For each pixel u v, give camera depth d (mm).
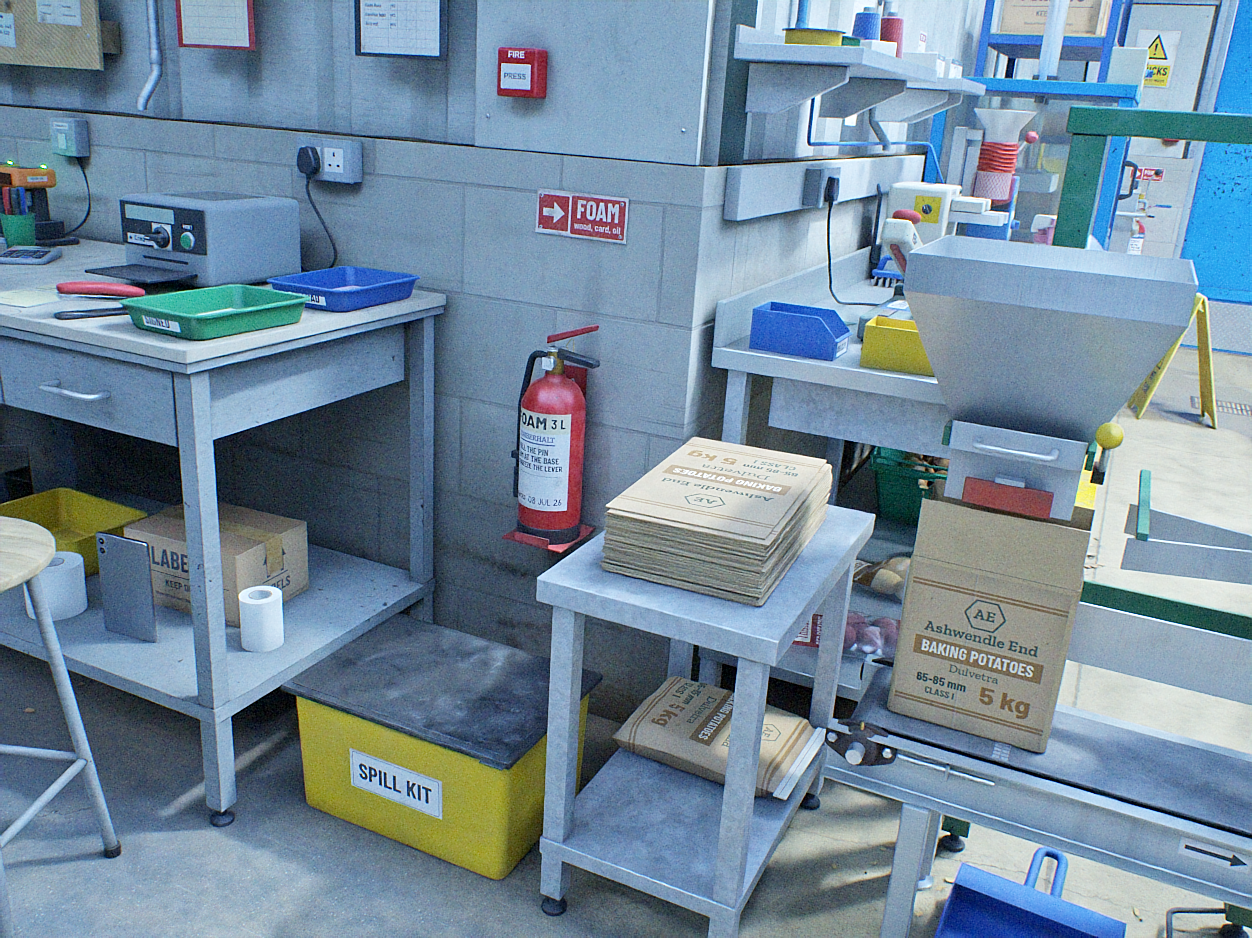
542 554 2348
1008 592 1553
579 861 1741
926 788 1636
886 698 1729
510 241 2173
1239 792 1539
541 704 1935
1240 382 6228
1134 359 1337
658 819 1829
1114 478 4321
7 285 2047
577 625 1636
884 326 2090
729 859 1615
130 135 2542
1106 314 1312
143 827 1953
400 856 1922
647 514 1595
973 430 1488
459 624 2505
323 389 2043
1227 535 1494
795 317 2055
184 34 2361
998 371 1434
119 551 2050
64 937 1694
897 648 1656
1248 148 6678
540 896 1848
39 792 2029
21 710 2284
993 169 3305
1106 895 1941
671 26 1913
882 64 2007
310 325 1890
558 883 1780
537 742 1843
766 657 1475
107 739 2202
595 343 2151
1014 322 1373
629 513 1603
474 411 2324
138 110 2589
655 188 2008
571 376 2191
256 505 2691
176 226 2079
